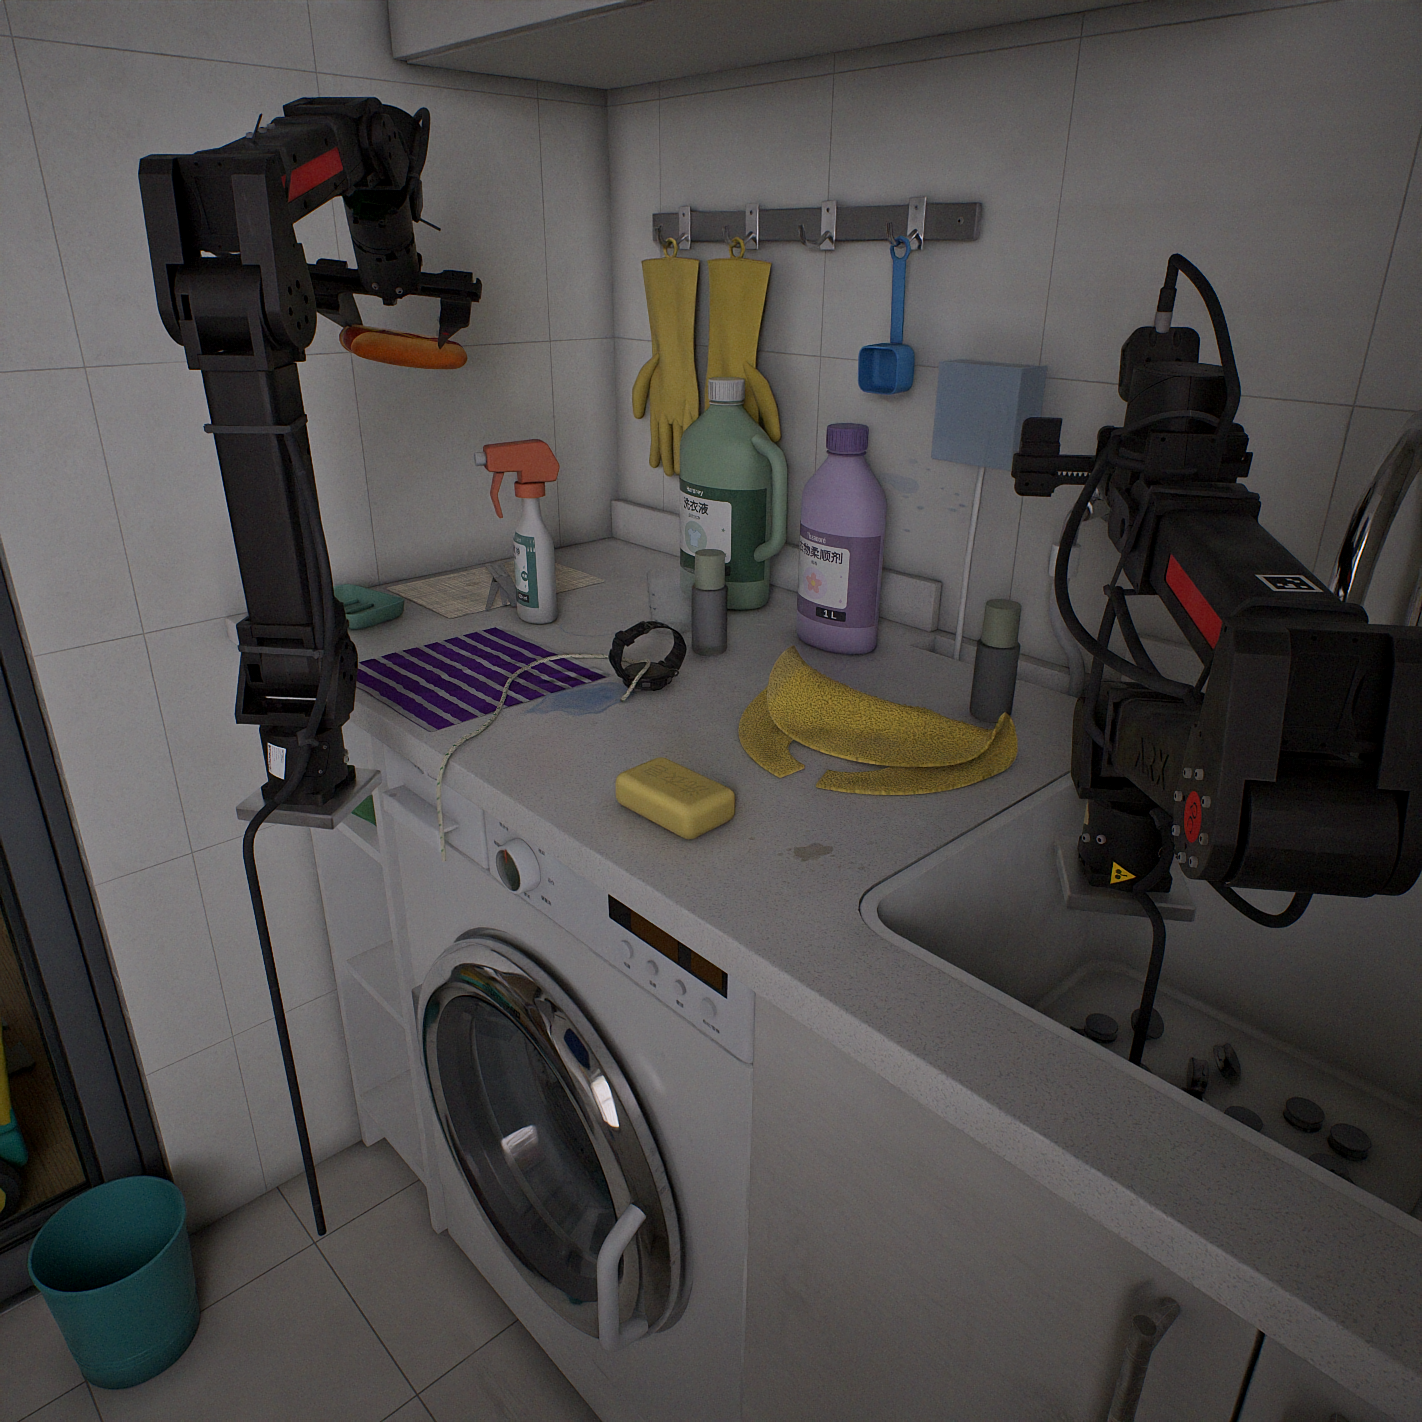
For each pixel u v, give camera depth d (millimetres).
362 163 856
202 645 1289
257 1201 1584
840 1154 735
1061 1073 580
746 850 796
